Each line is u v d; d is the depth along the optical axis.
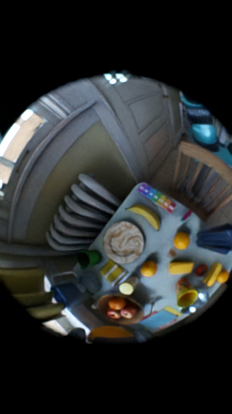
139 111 0.419
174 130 0.846
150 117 0.514
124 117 0.401
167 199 0.349
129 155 0.631
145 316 0.234
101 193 0.421
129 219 0.425
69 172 0.428
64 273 0.342
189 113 0.142
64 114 0.210
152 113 0.488
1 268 0.097
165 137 0.862
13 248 0.245
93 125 0.338
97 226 0.549
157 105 0.431
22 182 0.232
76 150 0.379
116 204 0.566
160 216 0.370
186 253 0.281
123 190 0.886
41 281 0.242
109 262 0.402
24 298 0.086
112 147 0.513
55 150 0.293
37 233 0.447
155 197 0.373
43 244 0.522
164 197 0.357
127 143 0.543
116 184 0.763
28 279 0.182
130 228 0.397
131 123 0.465
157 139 0.783
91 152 0.444
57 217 0.409
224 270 0.129
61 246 0.420
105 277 0.376
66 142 0.304
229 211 0.589
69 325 0.155
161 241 0.342
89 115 0.271
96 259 0.386
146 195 0.395
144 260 0.349
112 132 0.418
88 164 0.481
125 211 0.443
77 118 0.251
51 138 0.227
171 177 1.094
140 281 0.325
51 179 0.374
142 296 0.294
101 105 0.254
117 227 0.423
